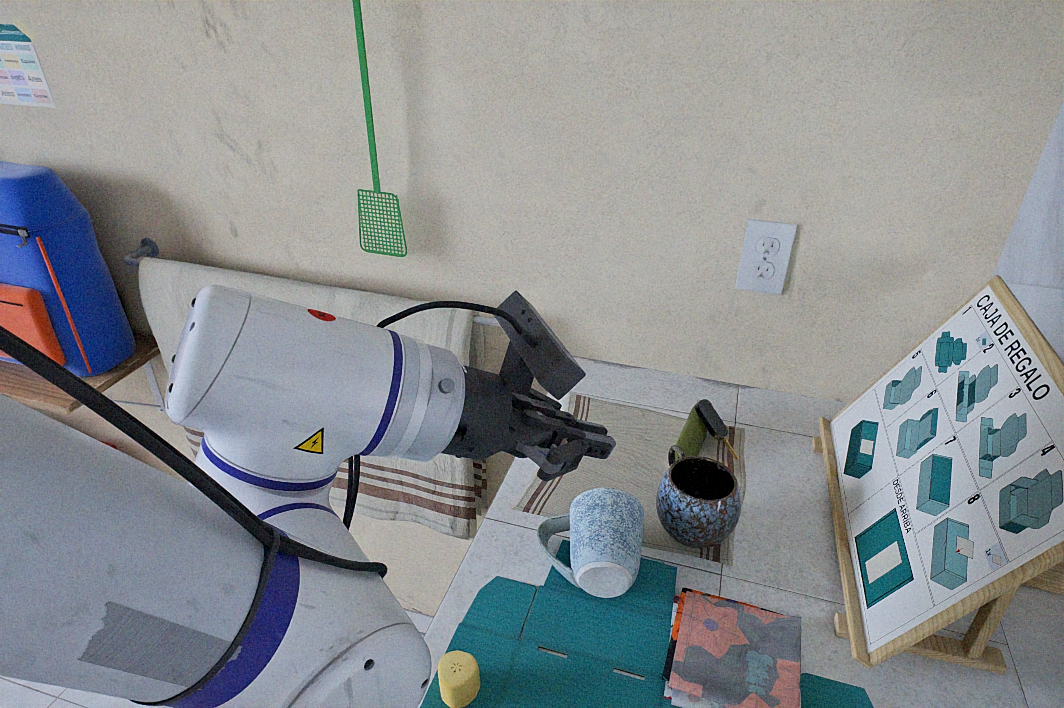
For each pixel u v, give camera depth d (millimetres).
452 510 1357
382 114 1106
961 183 912
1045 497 623
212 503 345
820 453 1009
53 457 272
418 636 417
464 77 1037
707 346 1141
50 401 1316
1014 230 922
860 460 913
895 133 906
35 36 1228
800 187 974
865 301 1027
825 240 1000
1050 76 829
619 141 1016
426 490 1355
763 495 931
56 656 277
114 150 1304
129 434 282
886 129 907
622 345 1188
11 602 255
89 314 1344
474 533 1384
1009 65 835
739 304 1088
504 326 586
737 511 812
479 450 558
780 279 1043
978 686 701
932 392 857
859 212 967
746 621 751
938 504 738
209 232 1336
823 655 727
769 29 889
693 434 987
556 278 1161
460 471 1299
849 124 916
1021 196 900
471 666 666
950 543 692
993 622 684
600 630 744
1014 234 924
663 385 1153
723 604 771
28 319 1294
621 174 1040
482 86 1036
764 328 1096
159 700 328
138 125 1259
